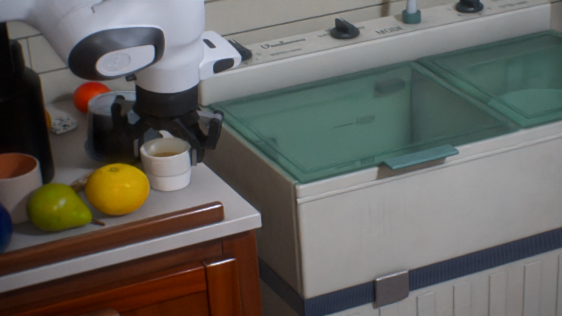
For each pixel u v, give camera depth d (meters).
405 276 2.182
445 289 2.245
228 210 1.962
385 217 2.129
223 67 1.909
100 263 1.875
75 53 1.752
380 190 2.103
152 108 1.908
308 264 2.104
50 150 2.040
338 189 2.068
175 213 1.900
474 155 2.150
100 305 1.906
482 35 2.446
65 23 1.768
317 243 2.094
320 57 2.323
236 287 1.992
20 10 1.810
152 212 1.963
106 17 1.757
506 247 2.258
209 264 1.958
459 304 2.269
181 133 1.963
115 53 1.758
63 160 2.109
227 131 2.206
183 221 1.903
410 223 2.155
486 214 2.214
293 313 2.186
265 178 2.127
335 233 2.101
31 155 1.995
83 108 2.227
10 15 1.805
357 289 2.162
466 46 2.441
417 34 2.387
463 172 2.157
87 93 2.221
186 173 2.011
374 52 2.365
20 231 1.924
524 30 2.481
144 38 1.767
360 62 2.361
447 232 2.195
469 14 2.441
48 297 1.890
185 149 2.026
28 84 1.964
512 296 2.316
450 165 2.138
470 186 2.175
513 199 2.225
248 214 1.951
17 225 1.939
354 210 2.098
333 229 2.096
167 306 1.961
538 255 2.302
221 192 2.008
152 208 1.973
